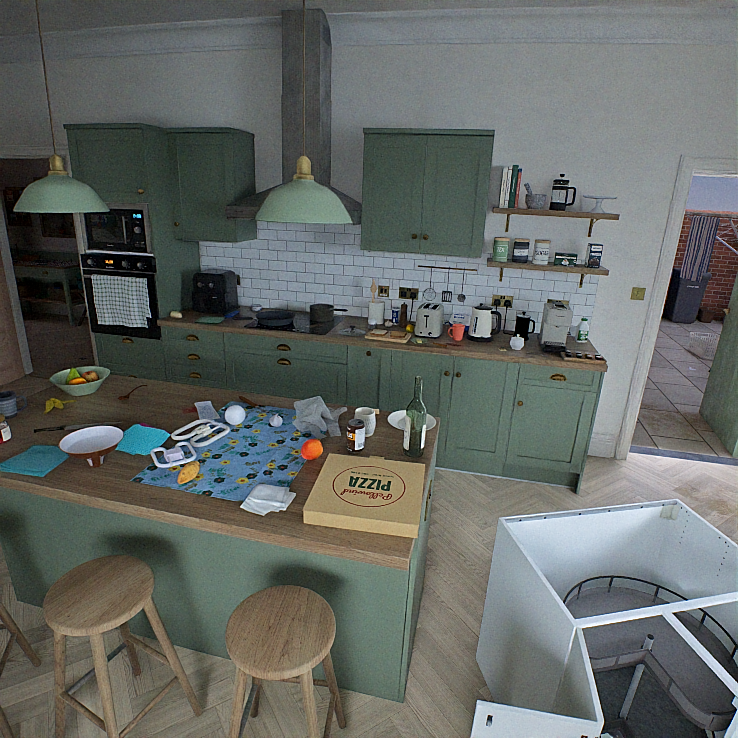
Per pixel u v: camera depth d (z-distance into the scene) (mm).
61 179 1604
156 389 2262
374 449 1808
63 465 1614
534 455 3172
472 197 3006
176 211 3471
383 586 1645
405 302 3642
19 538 2017
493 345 3156
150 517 1429
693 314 7970
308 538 1326
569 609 1683
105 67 3593
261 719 1727
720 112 2835
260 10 2997
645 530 1927
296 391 3414
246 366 3450
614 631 1596
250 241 3766
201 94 3499
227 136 3218
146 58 3504
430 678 1909
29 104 3827
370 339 3178
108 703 1388
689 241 6549
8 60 3730
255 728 1695
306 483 1579
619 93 2926
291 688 1847
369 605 1686
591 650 1525
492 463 3320
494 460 3239
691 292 7847
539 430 3111
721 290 8226
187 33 3320
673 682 1363
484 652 1908
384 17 2977
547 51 2942
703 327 7859
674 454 3734
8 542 2044
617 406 3536
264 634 1331
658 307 3251
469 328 3262
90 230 3397
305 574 1707
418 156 2993
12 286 4533
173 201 3452
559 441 3103
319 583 1706
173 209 3471
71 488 1493
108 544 1895
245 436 1862
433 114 3202
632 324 3335
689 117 2880
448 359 3090
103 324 3580
